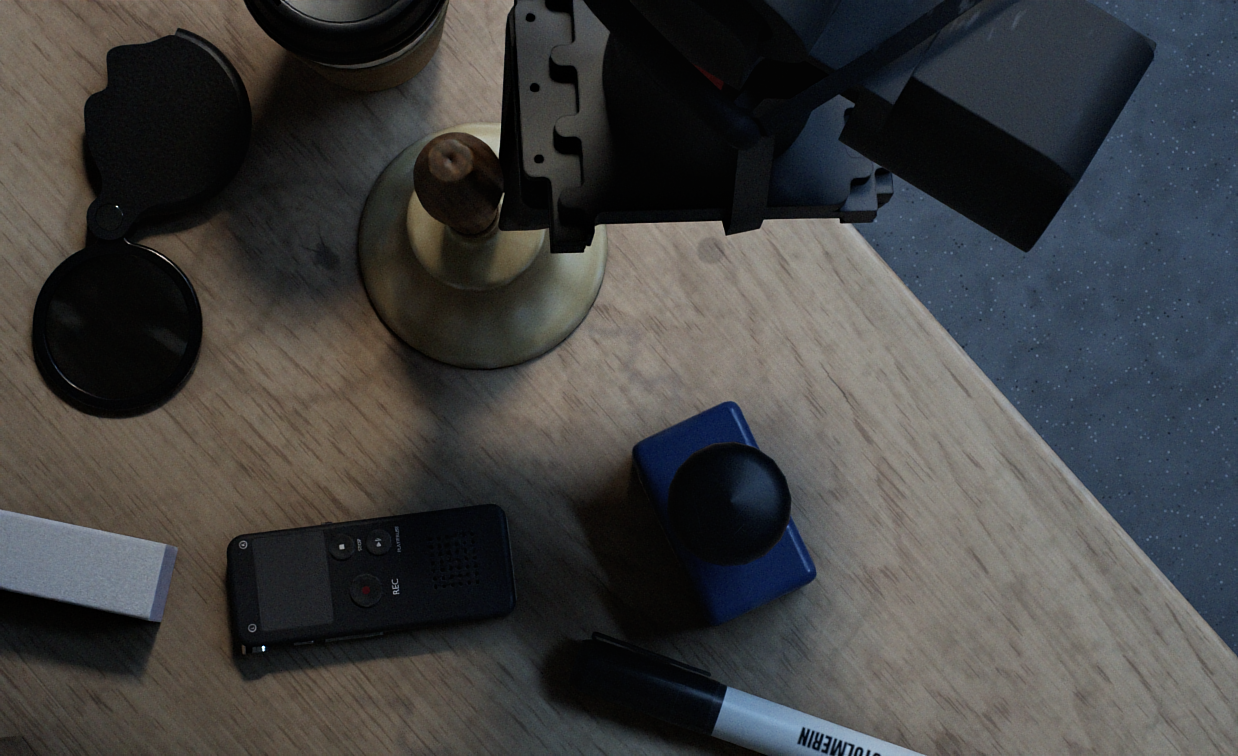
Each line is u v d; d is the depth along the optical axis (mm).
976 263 1833
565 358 921
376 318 923
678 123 698
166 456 919
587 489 917
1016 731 908
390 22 824
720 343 922
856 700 909
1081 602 912
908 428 918
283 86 931
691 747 908
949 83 613
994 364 1826
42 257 926
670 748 908
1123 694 909
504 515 904
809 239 925
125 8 934
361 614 900
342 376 921
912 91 623
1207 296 1830
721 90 648
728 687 899
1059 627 911
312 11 825
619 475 917
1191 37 1848
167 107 916
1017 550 914
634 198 725
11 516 891
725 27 569
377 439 919
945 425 918
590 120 730
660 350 922
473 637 912
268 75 932
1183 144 1840
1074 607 912
